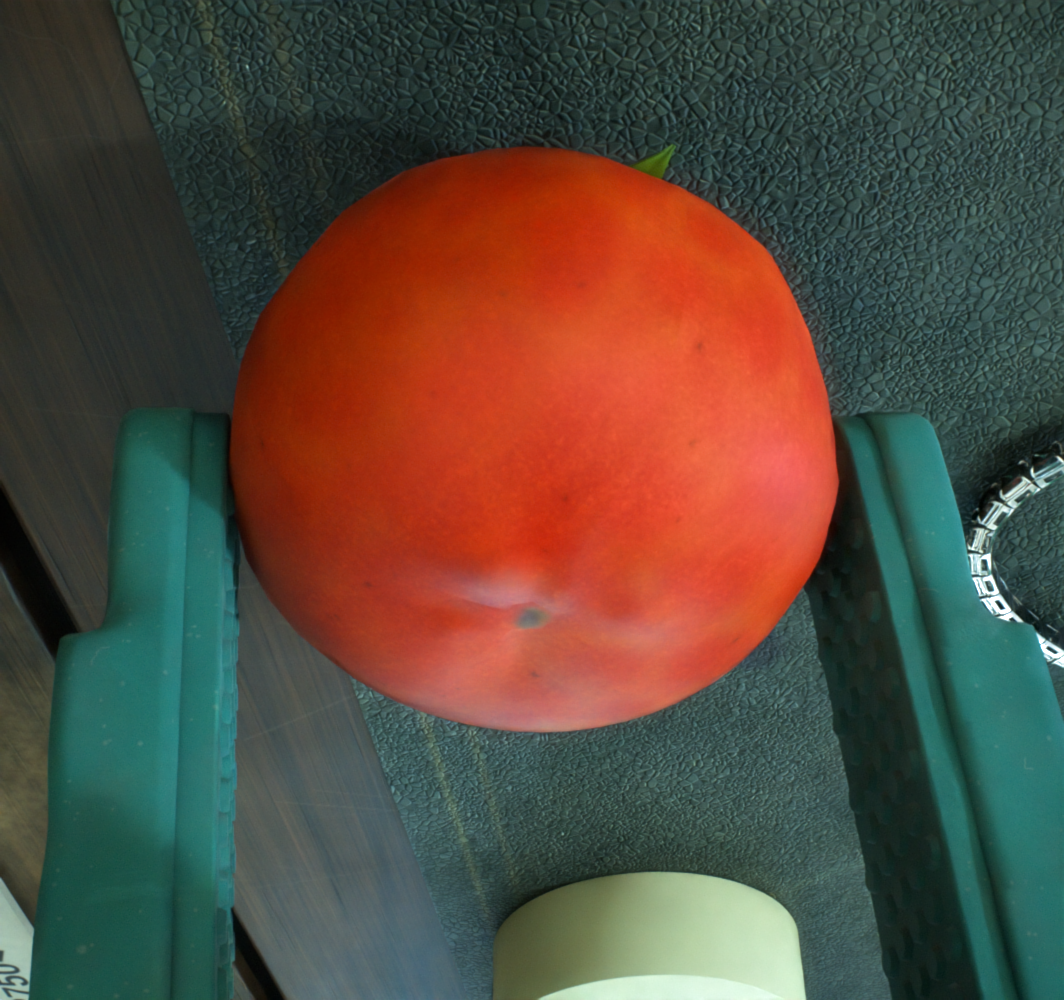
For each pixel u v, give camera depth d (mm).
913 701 145
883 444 162
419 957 297
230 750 141
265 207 171
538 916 277
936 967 136
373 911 284
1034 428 197
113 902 125
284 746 246
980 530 204
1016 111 163
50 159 167
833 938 293
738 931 270
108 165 167
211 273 178
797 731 244
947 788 140
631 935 266
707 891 272
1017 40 157
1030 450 199
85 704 135
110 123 163
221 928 127
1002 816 138
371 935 291
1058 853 137
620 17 155
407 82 160
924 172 168
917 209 172
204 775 133
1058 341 186
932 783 140
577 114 163
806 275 179
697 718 241
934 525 156
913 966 143
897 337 186
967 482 204
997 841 137
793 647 228
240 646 228
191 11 154
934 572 153
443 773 251
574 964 266
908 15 155
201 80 159
